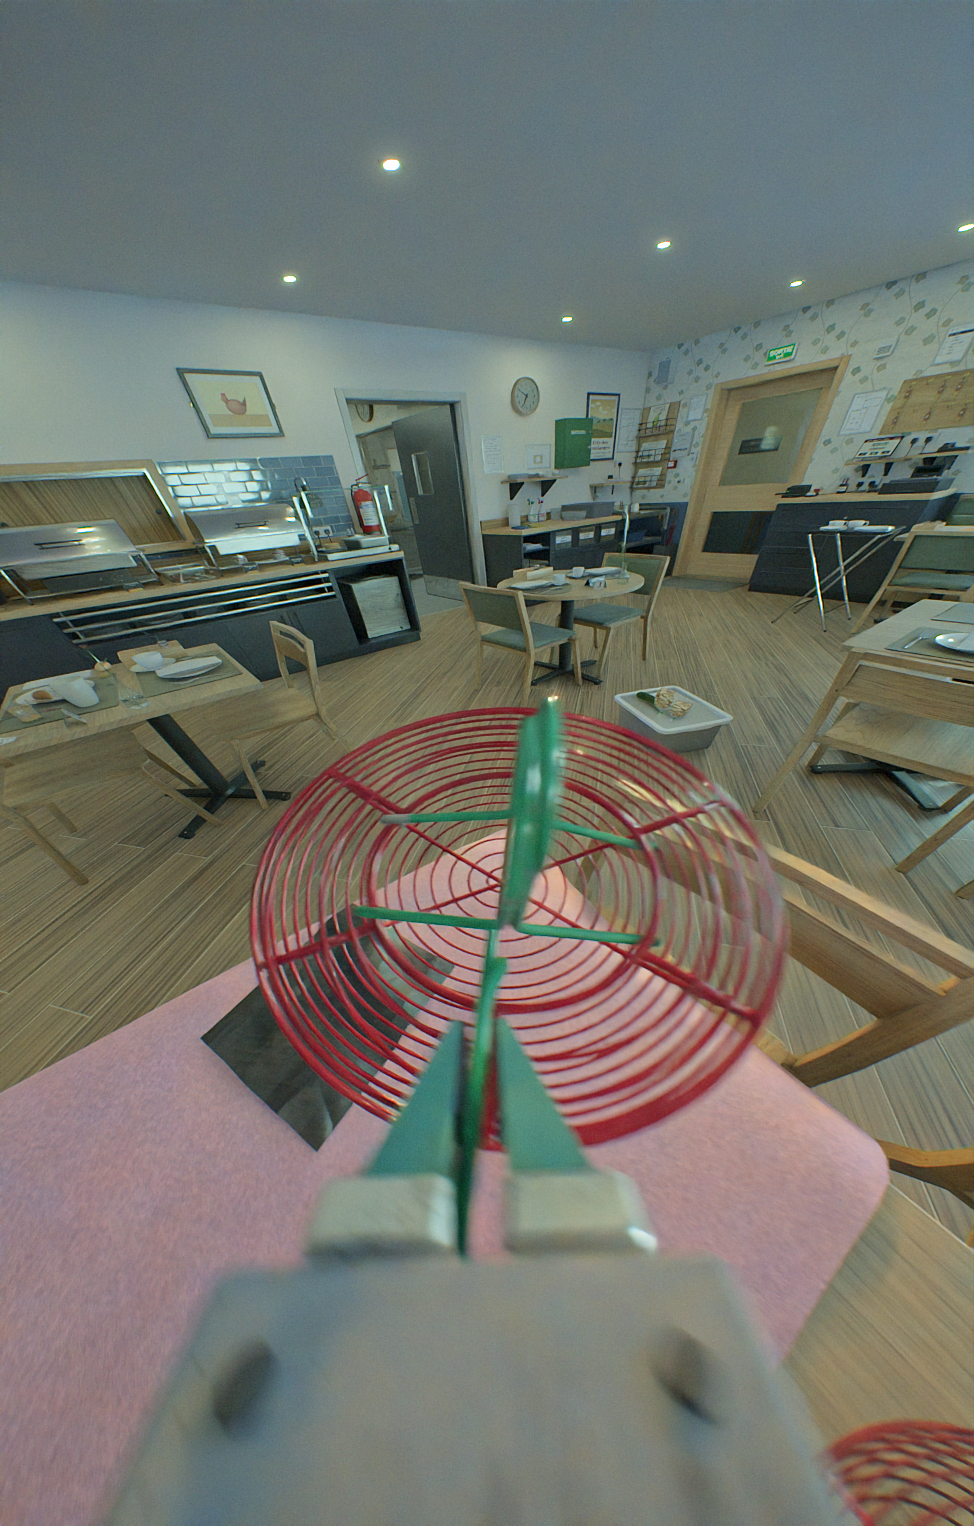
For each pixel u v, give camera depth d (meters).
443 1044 0.117
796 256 2.460
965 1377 0.262
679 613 3.868
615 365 4.040
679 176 1.703
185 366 2.496
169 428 2.599
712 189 1.801
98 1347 0.293
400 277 2.307
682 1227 0.320
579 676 2.613
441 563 4.791
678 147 1.549
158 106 1.222
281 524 2.709
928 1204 0.736
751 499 4.362
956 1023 0.426
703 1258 0.059
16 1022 1.125
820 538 3.653
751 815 1.581
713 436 4.224
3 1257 0.332
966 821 1.150
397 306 2.661
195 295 2.309
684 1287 0.056
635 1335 0.051
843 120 1.491
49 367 2.228
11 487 2.414
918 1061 0.909
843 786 1.682
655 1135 0.365
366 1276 0.058
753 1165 0.343
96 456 2.494
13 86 1.132
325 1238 0.067
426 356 3.143
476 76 1.215
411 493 4.489
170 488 2.749
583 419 4.010
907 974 0.444
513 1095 0.098
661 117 1.411
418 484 4.339
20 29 1.003
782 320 3.420
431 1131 0.089
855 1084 0.884
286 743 2.323
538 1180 0.075
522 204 1.791
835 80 1.329
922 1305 0.285
